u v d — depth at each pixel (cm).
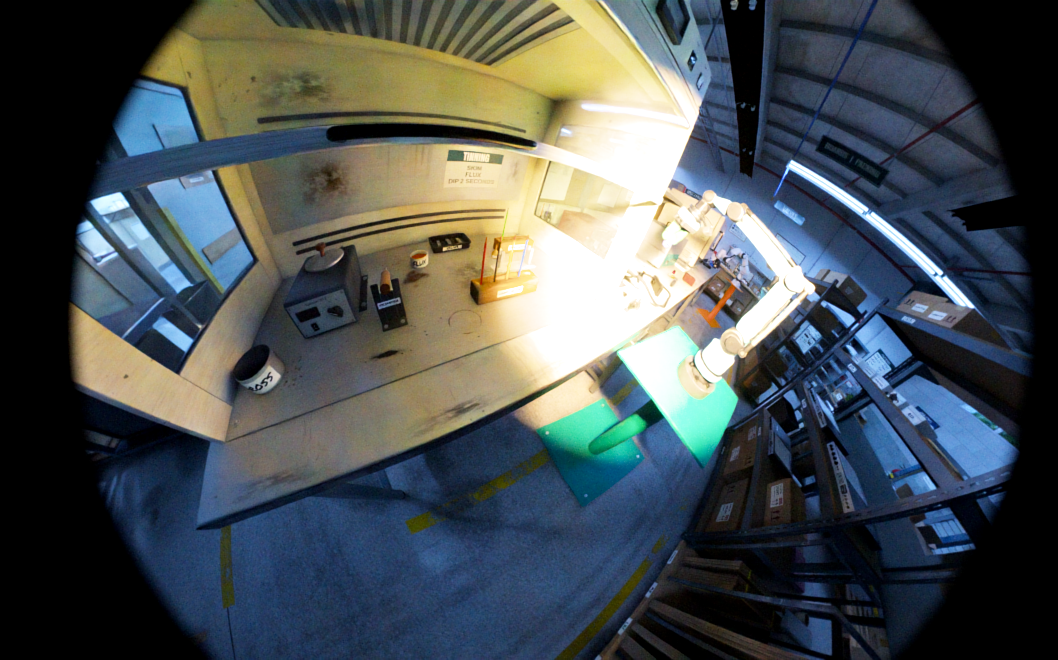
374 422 21.7
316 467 12.5
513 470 93.2
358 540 35.5
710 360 50.4
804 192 152.4
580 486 93.0
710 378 50.4
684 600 36.0
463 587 38.7
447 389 30.8
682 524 77.7
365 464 16.9
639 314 64.7
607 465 105.7
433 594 31.8
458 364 34.8
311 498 35.8
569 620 33.8
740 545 37.7
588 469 101.8
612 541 69.9
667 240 60.6
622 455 112.4
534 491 87.0
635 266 97.7
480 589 40.1
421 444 23.0
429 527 55.9
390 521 49.7
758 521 42.4
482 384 33.7
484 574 46.4
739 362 234.6
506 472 91.3
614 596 44.2
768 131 133.0
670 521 79.8
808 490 68.3
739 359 242.6
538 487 89.3
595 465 104.5
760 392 173.0
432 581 36.3
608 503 88.1
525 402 35.7
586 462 105.0
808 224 191.7
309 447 13.5
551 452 105.4
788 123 90.9
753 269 331.3
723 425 48.6
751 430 108.4
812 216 178.7
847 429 46.7
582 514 81.3
